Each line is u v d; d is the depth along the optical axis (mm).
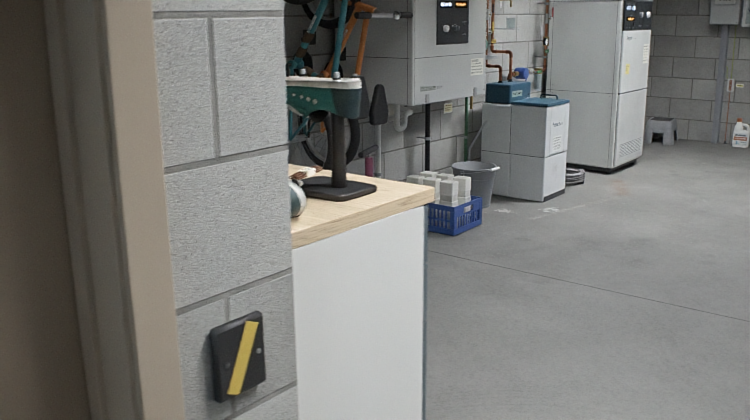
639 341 2801
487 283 3430
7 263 931
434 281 3463
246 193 1101
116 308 969
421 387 1629
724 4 6729
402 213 1473
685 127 7284
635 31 5600
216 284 1081
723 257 3755
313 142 3964
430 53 3730
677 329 2902
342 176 1482
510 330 2917
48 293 981
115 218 933
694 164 6097
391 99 3754
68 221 980
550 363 2635
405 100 3701
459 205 4151
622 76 5519
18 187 927
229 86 1045
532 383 2493
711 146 6928
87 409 1054
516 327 2944
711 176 5641
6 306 938
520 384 2488
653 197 5005
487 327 2947
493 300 3226
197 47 992
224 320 1104
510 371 2580
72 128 937
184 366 1057
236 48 1044
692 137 7261
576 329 2918
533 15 5669
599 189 5245
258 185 1117
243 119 1075
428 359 2678
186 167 1008
